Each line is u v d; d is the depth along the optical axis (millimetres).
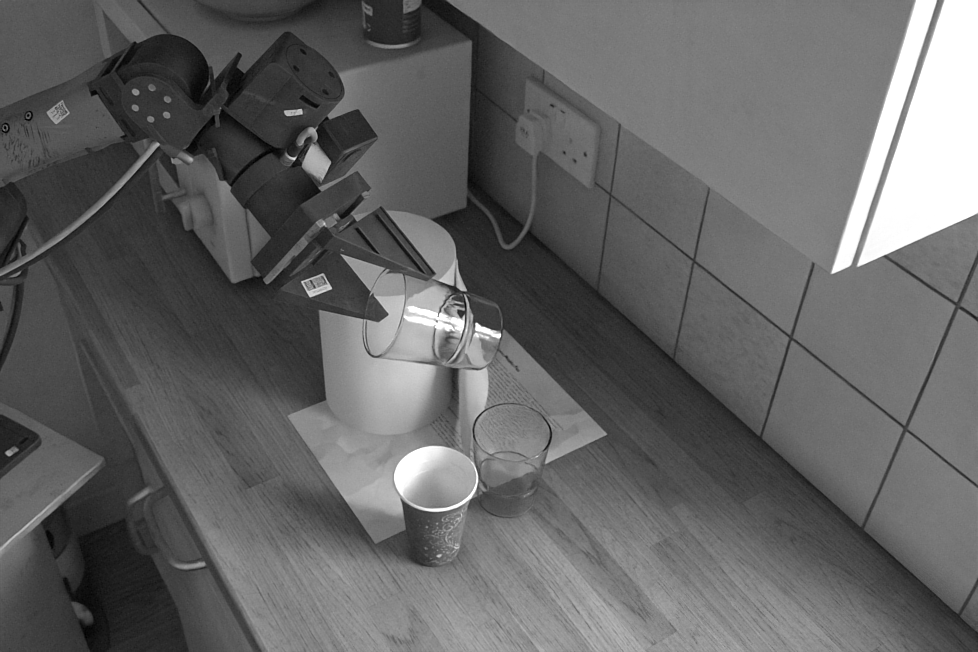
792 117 576
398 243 865
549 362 1286
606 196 1299
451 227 1492
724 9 592
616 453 1176
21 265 898
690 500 1128
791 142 583
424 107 1359
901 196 581
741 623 1013
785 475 1161
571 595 1031
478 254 1446
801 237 601
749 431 1210
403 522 1090
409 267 863
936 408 963
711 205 1138
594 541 1082
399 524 1088
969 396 926
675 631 1004
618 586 1041
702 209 1153
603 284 1371
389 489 1123
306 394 1227
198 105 810
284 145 835
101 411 2010
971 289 887
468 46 1341
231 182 857
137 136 833
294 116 813
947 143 576
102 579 2095
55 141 843
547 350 1302
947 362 935
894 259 948
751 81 594
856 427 1061
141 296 1350
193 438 1168
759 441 1198
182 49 819
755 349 1155
